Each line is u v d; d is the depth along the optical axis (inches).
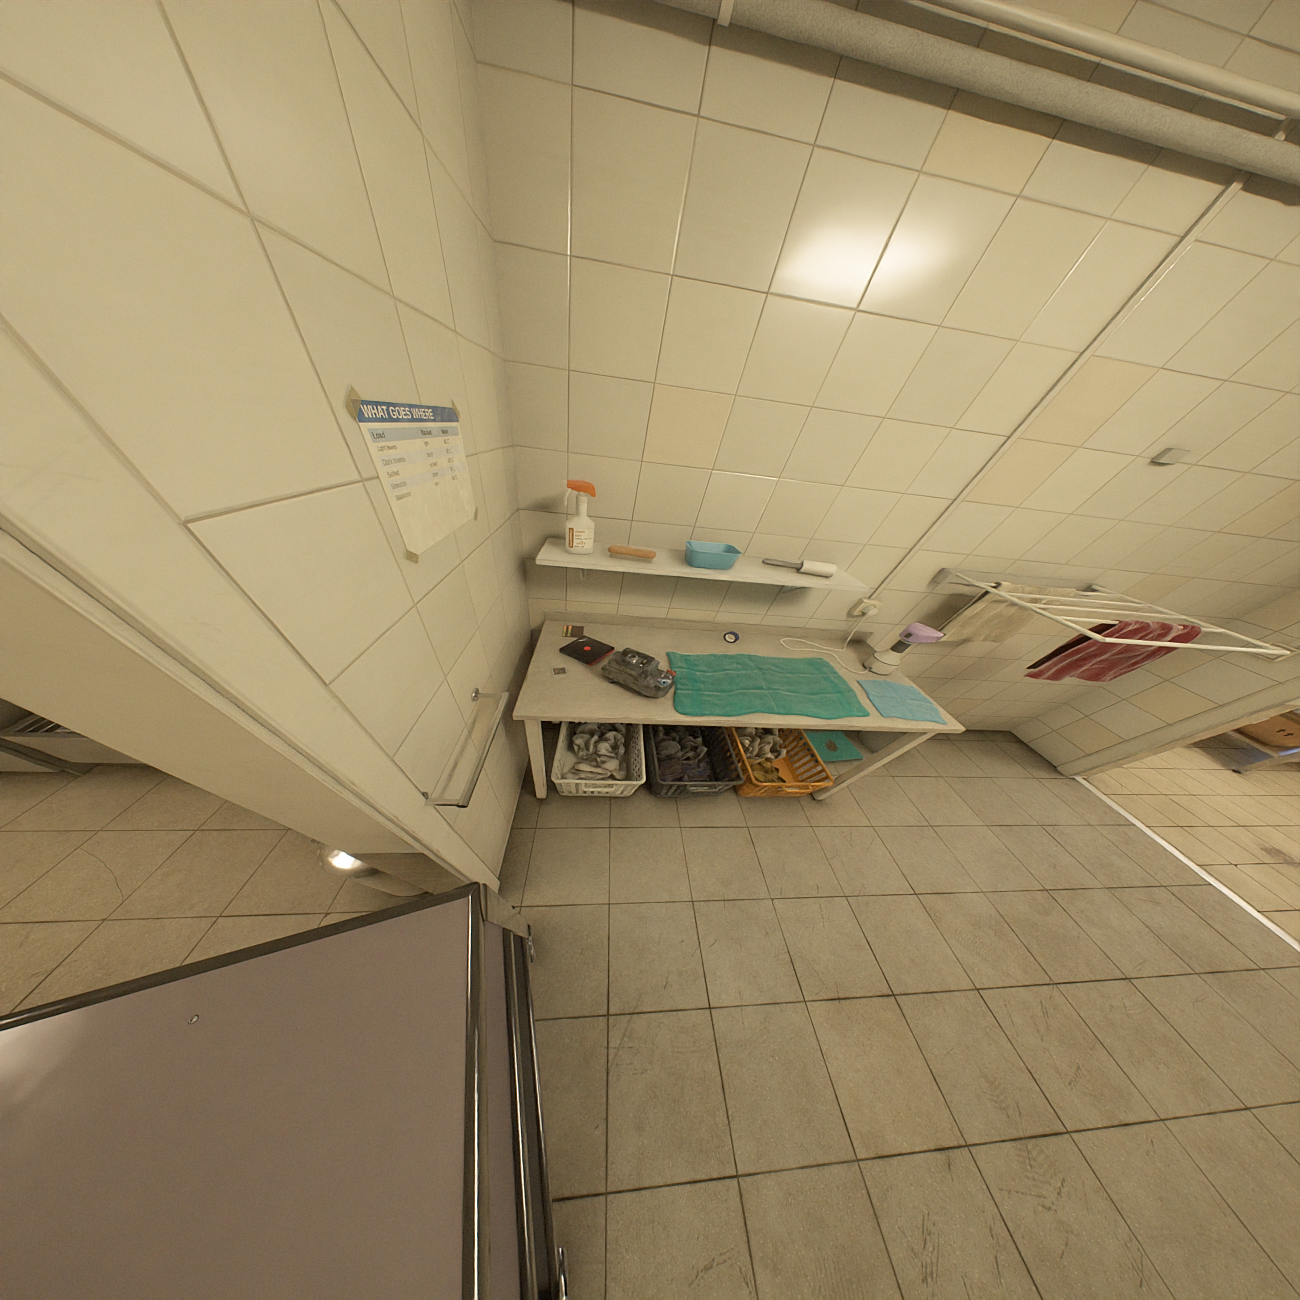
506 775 48.04
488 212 23.81
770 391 32.78
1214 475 40.53
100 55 6.33
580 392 32.31
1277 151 22.51
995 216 25.23
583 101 21.23
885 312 28.91
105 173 6.53
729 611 54.38
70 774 54.46
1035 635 61.53
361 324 13.28
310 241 10.83
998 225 25.55
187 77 7.56
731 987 42.23
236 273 8.87
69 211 6.16
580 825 56.87
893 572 49.19
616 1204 29.67
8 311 5.65
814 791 66.17
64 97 5.98
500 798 45.69
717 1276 27.61
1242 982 48.82
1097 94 20.74
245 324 9.20
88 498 6.40
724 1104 34.77
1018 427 35.68
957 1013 42.59
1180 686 65.26
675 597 51.78
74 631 7.12
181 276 7.79
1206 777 84.32
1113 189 24.49
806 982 43.42
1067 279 27.82
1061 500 42.22
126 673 8.19
